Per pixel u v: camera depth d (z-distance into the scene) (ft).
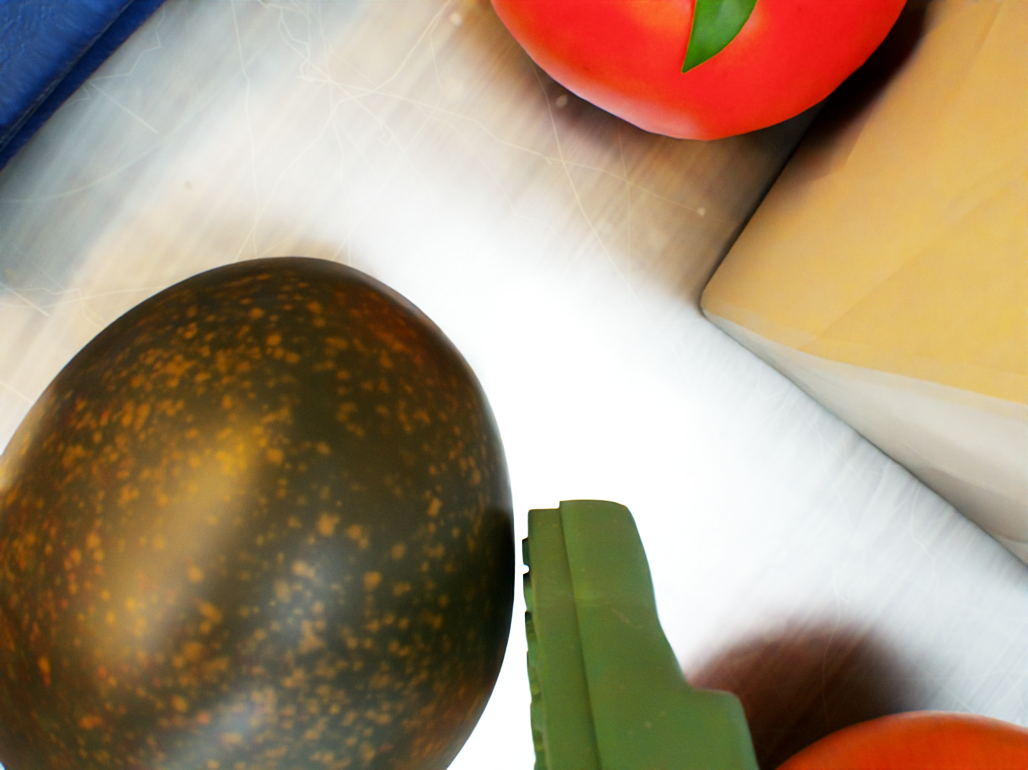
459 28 0.451
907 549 0.535
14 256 0.434
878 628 0.540
